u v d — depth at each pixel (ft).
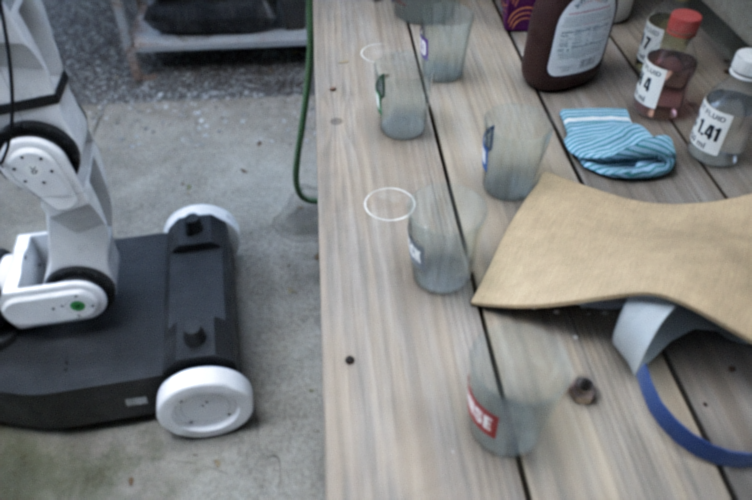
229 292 5.098
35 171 3.795
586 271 1.951
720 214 2.112
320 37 3.312
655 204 2.290
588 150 2.526
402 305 2.041
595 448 1.694
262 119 7.880
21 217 6.634
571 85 2.911
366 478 1.637
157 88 8.431
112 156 7.364
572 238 2.150
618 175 2.454
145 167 7.216
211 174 7.121
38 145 3.722
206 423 4.794
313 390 5.145
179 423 4.698
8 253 4.809
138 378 4.573
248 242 6.357
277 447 4.806
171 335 4.717
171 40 8.346
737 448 1.690
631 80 2.998
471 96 2.911
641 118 2.776
